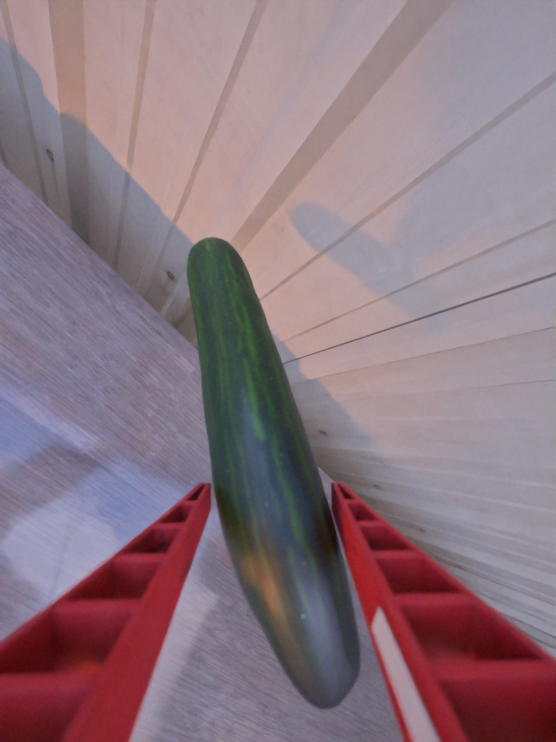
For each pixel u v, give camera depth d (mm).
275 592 68
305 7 164
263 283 351
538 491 372
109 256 508
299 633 66
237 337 106
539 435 307
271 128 215
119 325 258
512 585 683
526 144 159
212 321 117
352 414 482
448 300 249
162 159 296
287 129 199
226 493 81
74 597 50
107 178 362
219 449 89
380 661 52
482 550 628
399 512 727
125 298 266
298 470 80
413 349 286
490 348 261
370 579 58
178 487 259
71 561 205
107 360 246
